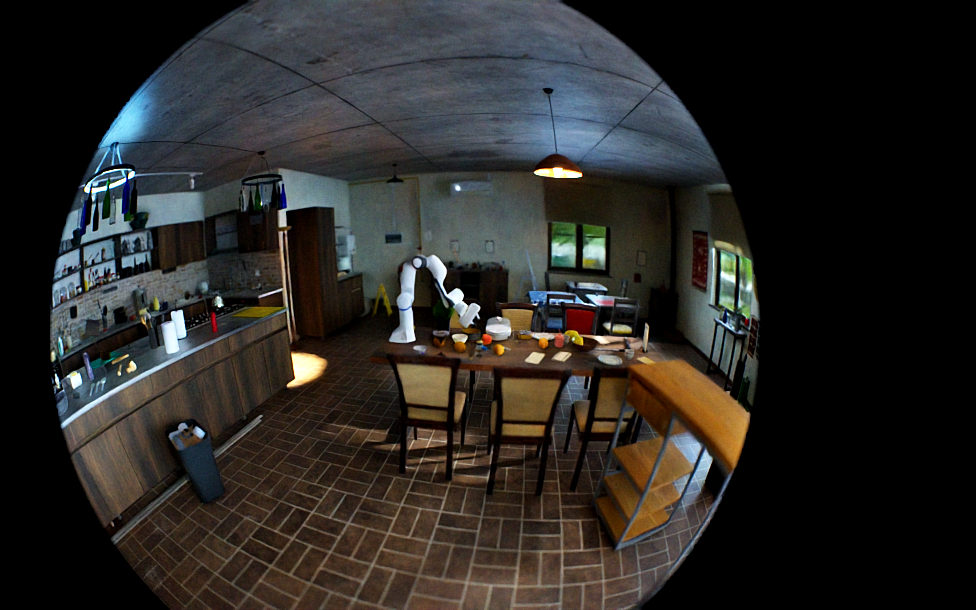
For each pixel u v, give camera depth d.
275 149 3.582
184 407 2.244
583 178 5.494
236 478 2.235
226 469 2.325
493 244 6.446
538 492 2.002
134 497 1.574
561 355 2.347
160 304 4.593
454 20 1.149
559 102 2.166
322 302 5.253
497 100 2.367
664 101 1.310
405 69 1.831
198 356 2.411
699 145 1.717
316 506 2.032
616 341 2.589
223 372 2.706
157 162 2.619
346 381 3.984
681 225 4.394
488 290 6.249
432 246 6.840
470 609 1.238
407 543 1.733
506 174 5.974
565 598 1.162
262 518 1.868
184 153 2.714
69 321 2.576
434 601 1.314
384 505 2.059
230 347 2.791
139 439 1.751
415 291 7.216
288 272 5.267
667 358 3.954
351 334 5.800
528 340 2.742
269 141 3.195
